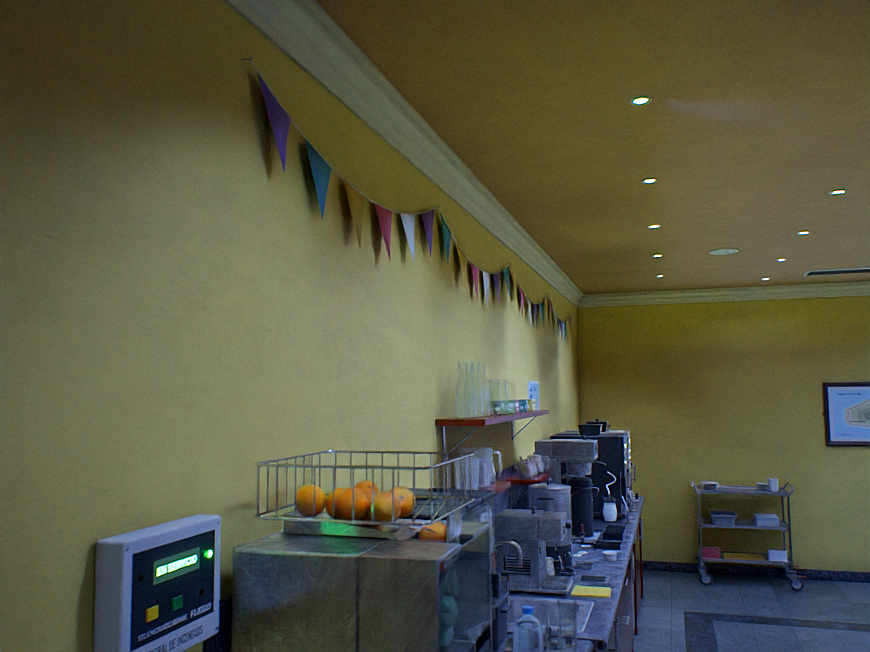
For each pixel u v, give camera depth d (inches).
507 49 92.08
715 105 110.80
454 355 140.52
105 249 54.22
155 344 59.12
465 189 147.03
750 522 295.13
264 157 76.25
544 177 147.10
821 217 183.53
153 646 54.08
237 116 71.67
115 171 55.49
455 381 140.56
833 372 296.86
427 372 124.65
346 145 96.06
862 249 226.06
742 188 156.48
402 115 109.69
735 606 257.57
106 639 51.24
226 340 68.58
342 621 61.39
